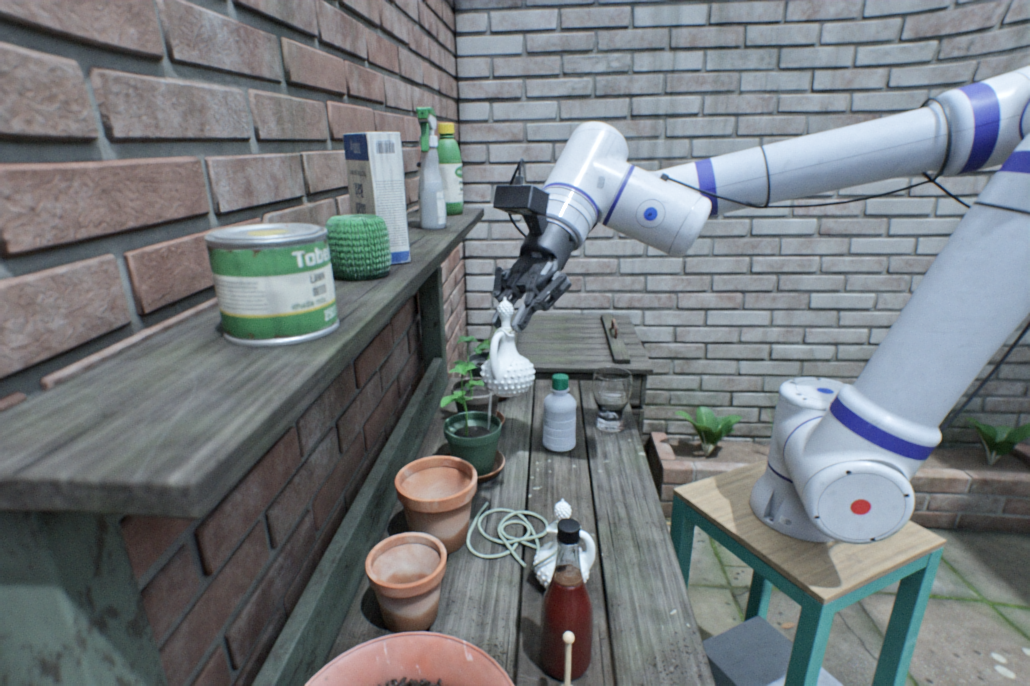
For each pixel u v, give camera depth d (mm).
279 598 765
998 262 786
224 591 638
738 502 1263
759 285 2264
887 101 2003
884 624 1802
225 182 626
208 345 468
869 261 2196
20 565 332
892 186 2097
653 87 2055
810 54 1973
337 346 461
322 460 897
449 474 978
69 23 424
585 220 871
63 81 416
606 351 1920
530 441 1320
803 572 1056
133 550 492
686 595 836
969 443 2421
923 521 2224
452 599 836
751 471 1379
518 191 792
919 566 1124
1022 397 2333
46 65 404
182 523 559
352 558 844
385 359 1254
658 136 2115
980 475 2158
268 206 734
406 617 758
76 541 347
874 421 891
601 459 1190
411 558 826
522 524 991
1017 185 775
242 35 659
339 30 951
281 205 769
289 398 374
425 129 1019
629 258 2279
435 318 1487
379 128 1176
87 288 441
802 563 1079
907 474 899
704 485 1326
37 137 397
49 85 405
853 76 1985
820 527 947
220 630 639
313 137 859
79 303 433
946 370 840
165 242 534
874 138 902
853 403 921
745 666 1380
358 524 867
